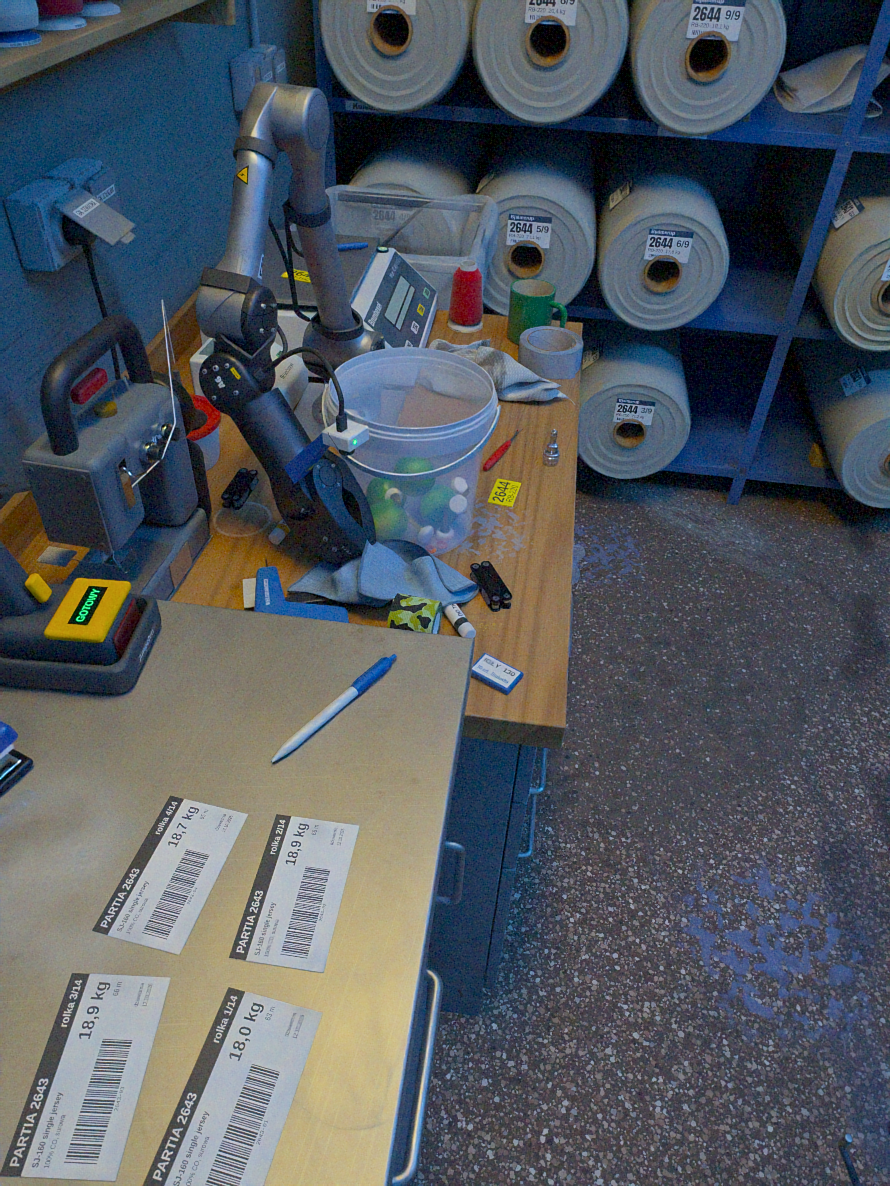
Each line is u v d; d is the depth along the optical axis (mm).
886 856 1685
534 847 1671
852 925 1575
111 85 1185
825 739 1900
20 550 1066
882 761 1860
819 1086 1369
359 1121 468
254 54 1619
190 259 1513
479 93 2063
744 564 2348
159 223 1378
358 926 550
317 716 666
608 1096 1347
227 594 1030
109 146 1199
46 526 890
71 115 1099
